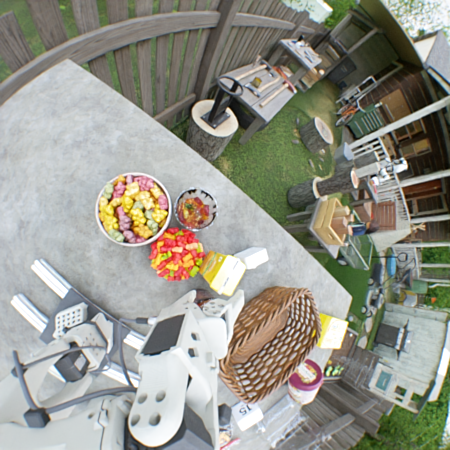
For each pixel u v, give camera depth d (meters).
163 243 0.251
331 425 0.510
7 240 0.138
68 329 0.113
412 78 1.535
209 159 1.365
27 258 0.156
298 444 0.346
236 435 0.248
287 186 1.867
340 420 0.568
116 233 0.177
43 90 0.172
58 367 0.069
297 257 0.413
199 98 1.102
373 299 2.318
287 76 1.965
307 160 2.169
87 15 0.155
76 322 0.155
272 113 1.203
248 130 1.398
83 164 0.222
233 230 0.338
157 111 0.901
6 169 0.141
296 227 1.449
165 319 0.090
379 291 2.337
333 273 2.021
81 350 0.099
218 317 0.106
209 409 0.054
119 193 0.188
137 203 0.200
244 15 0.574
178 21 0.383
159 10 0.302
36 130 0.173
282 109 2.137
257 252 0.289
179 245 0.263
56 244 0.187
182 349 0.060
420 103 1.780
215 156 1.360
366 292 2.447
